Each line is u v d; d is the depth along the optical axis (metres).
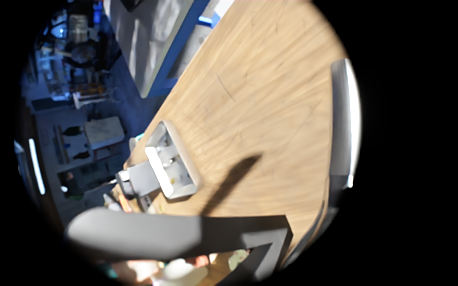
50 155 4.773
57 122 5.335
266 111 0.137
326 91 0.098
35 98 4.385
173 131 0.249
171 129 0.248
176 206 0.342
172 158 0.289
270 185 0.150
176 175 0.298
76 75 4.577
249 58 0.138
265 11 0.115
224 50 0.156
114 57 2.256
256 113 0.146
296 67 0.110
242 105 0.155
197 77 0.195
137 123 2.894
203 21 0.836
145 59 0.367
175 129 0.254
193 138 0.232
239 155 0.173
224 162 0.194
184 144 0.252
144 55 0.367
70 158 5.072
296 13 0.098
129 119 3.221
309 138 0.114
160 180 0.323
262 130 0.145
